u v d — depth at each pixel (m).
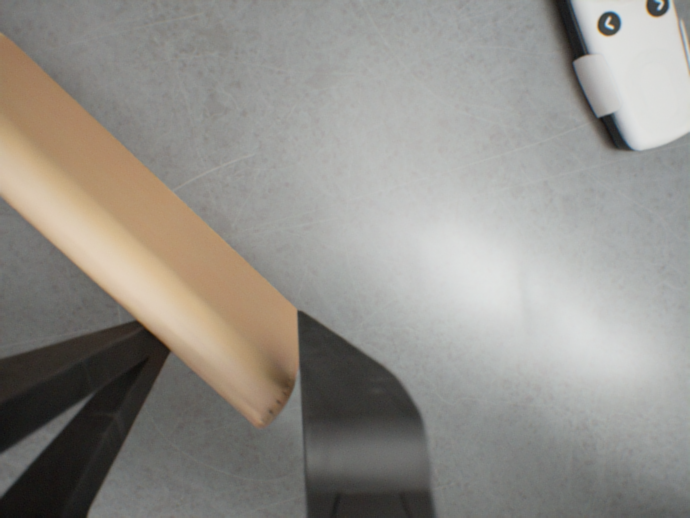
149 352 0.127
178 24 0.202
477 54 0.207
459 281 0.215
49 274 0.210
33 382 0.085
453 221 0.213
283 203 0.210
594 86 0.198
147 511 0.221
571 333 0.219
